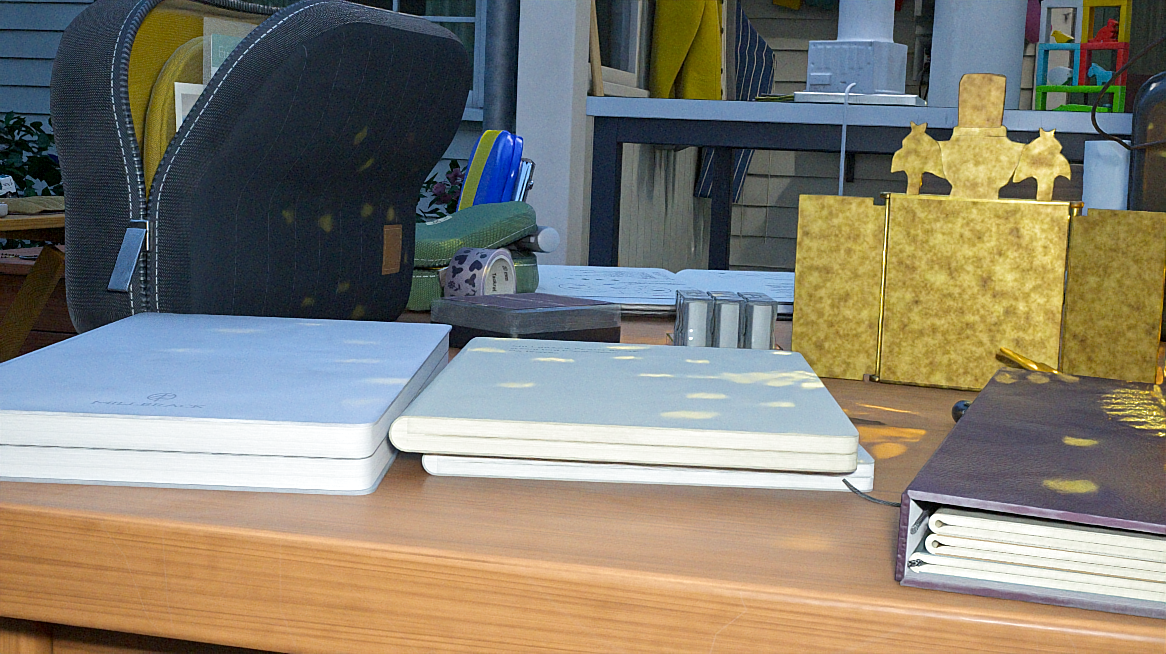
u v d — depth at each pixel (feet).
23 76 19.415
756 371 1.709
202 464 1.296
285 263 2.146
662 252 14.701
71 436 1.294
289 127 2.023
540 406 1.422
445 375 1.588
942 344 2.032
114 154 2.020
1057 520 1.084
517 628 1.119
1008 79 8.124
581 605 1.105
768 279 3.293
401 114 2.250
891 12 7.552
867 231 2.059
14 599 1.224
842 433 1.347
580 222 11.009
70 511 1.208
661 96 13.392
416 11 30.477
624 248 13.210
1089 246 1.956
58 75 2.048
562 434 1.344
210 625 1.182
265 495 1.282
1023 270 1.985
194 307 2.015
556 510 1.271
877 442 1.635
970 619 1.038
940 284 2.025
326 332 1.884
